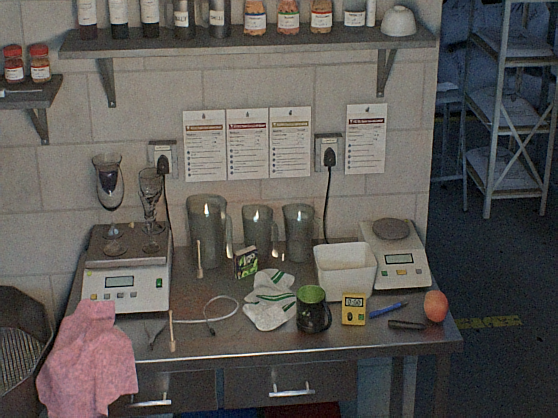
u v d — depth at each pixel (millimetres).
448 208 5126
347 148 2671
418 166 2743
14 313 2632
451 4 7316
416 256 2523
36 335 2589
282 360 2220
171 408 2252
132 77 2533
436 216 5030
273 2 2496
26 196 2635
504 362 3743
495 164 5143
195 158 2628
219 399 2993
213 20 2347
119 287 2372
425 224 2824
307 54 2565
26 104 2285
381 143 2677
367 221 2705
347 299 2288
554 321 4032
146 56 2273
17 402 2189
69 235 2700
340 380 2278
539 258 4576
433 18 2567
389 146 2706
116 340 2213
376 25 2491
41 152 2588
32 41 2462
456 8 7210
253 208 2735
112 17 2321
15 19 2434
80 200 2660
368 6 2458
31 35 2455
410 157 2728
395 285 2463
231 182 2693
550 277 4397
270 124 2614
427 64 2619
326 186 2734
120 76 2528
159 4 2462
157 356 2193
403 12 2381
